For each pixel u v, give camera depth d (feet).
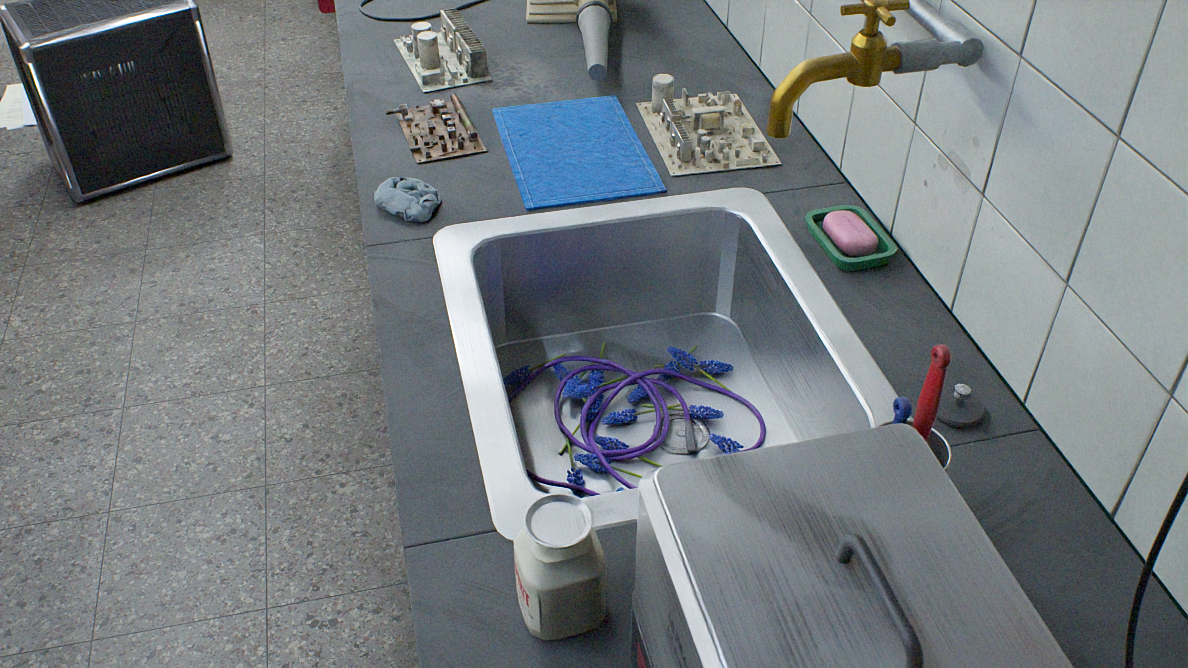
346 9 5.859
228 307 8.354
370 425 7.358
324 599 6.251
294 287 8.552
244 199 9.543
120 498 6.840
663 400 4.178
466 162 4.613
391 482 6.957
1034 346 3.347
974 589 2.010
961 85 3.529
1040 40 3.079
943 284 3.847
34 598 6.238
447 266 4.022
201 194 9.607
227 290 8.521
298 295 8.472
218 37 12.152
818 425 3.863
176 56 9.198
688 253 4.454
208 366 7.821
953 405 3.401
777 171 4.561
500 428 3.364
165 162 9.661
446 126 4.833
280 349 7.969
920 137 3.848
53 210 9.411
